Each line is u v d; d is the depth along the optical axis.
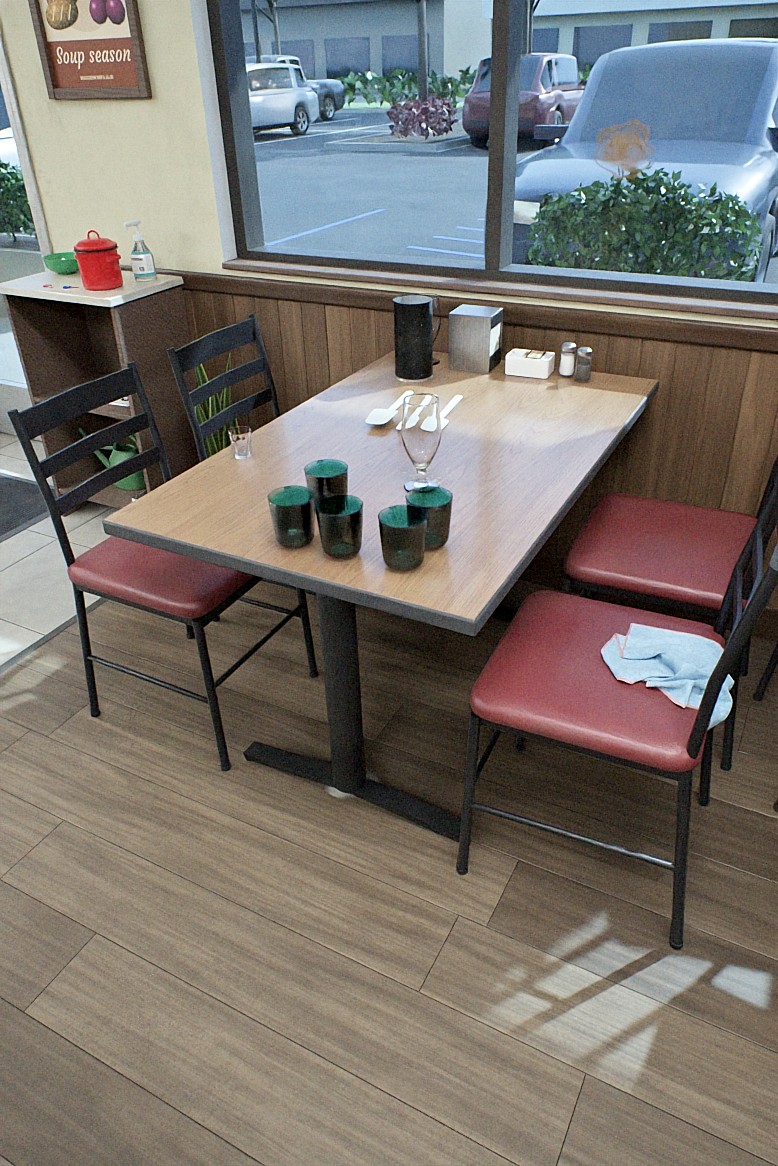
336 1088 1.378
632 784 1.934
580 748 1.450
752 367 2.064
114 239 2.834
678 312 2.088
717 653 1.574
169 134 2.535
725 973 1.531
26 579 2.796
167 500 1.604
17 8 2.575
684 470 2.272
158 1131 1.329
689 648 1.573
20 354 2.847
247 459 1.761
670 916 1.635
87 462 3.214
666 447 2.265
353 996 1.513
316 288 2.528
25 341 2.846
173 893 1.713
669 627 1.641
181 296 2.786
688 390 2.164
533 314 2.249
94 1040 1.457
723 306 2.026
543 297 2.217
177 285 2.744
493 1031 1.451
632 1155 1.282
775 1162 1.268
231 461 1.755
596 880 1.712
